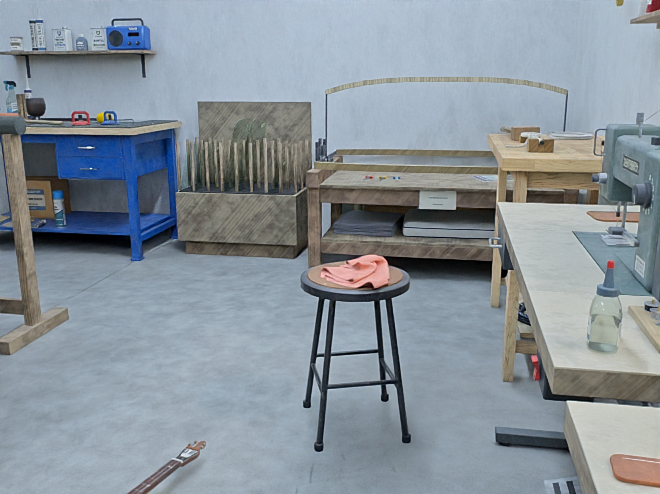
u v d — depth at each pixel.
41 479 1.902
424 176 4.012
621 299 1.113
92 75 4.710
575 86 4.047
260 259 4.228
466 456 2.013
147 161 4.373
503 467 1.956
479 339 2.919
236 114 4.503
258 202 4.148
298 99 4.487
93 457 2.012
